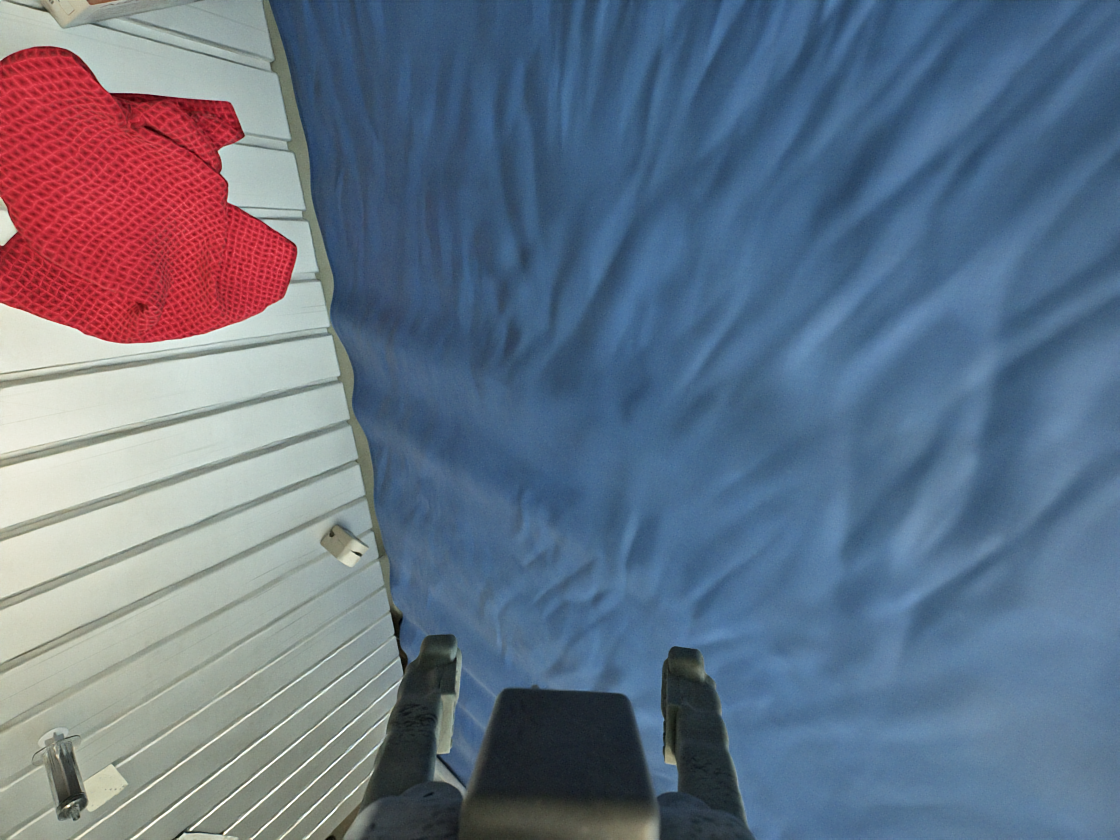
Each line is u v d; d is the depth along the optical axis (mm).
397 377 465
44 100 265
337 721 696
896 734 256
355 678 698
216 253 368
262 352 443
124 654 428
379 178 366
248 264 404
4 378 321
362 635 681
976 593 205
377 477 597
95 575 390
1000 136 156
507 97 269
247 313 409
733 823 88
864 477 220
